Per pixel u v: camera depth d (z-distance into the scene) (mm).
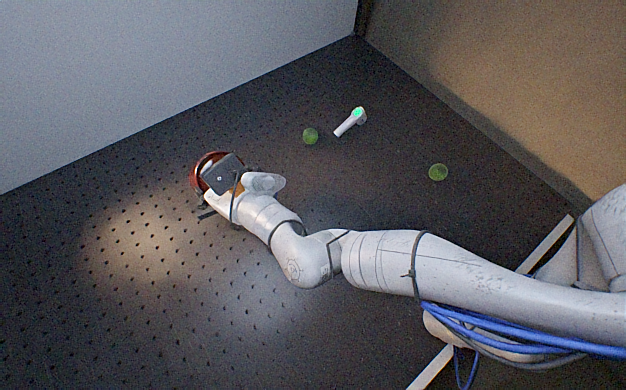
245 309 698
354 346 664
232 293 716
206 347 656
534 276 266
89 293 707
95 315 683
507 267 766
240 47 958
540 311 148
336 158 933
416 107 1058
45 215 808
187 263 750
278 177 429
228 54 950
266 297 713
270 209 379
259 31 955
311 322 687
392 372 640
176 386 618
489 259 776
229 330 674
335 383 627
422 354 669
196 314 690
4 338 655
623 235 141
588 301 134
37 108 716
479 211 848
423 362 651
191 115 1011
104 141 914
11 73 628
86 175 877
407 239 228
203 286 722
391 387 626
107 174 880
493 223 830
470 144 976
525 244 800
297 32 1066
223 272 741
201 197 480
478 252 785
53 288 711
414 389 628
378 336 676
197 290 728
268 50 1046
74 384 615
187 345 657
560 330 150
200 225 804
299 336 671
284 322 686
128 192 851
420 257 209
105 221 803
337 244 326
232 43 926
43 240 777
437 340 675
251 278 735
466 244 796
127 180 872
